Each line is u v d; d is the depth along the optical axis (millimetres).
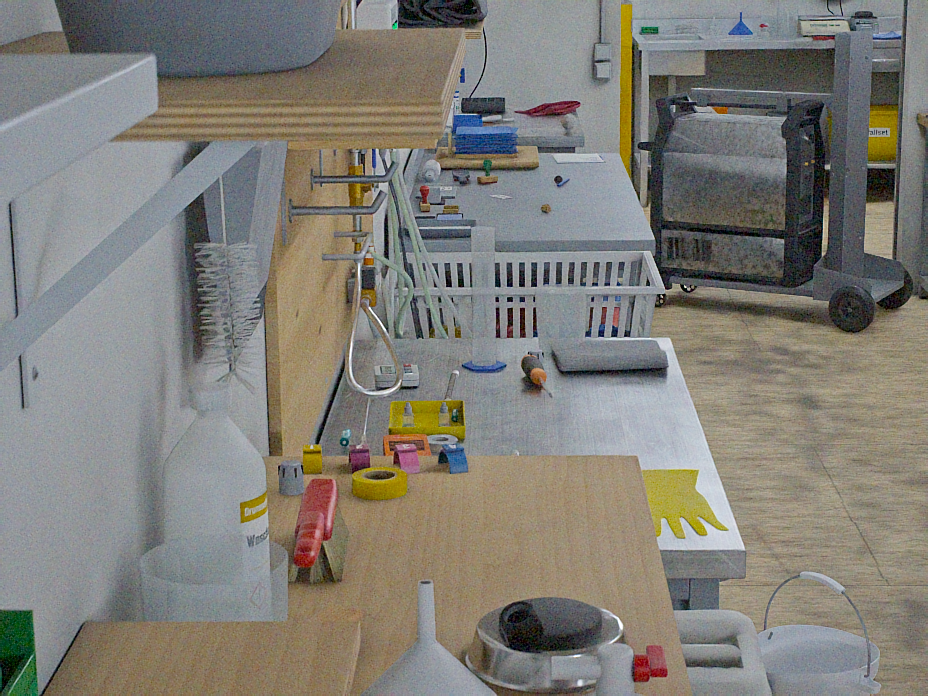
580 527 2025
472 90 8025
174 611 1549
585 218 4941
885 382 6755
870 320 7460
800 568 4922
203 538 1597
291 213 2510
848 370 6928
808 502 5449
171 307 1739
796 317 7790
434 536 2002
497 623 1677
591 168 5824
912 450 5940
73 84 497
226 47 938
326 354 3004
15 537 1191
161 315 1689
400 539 1994
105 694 1248
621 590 1842
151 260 1644
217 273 1781
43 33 1246
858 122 7694
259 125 837
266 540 1543
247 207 1765
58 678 1275
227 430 1608
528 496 2130
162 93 866
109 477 1468
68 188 1338
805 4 10857
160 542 1679
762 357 7134
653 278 4271
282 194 2420
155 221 948
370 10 3299
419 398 3205
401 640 1725
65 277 956
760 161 7662
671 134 7847
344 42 1149
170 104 836
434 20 4603
